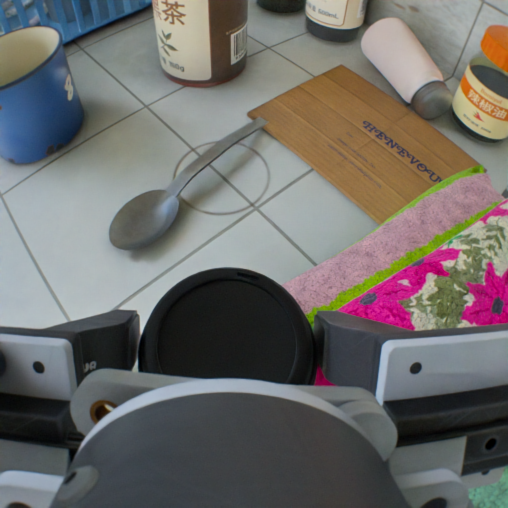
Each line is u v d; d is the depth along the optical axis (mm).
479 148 341
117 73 376
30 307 250
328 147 323
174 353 136
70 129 318
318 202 300
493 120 313
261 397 53
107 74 376
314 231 287
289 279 268
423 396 85
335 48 408
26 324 244
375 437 61
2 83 310
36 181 304
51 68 265
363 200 297
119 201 295
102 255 272
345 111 347
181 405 50
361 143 327
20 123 275
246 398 52
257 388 55
